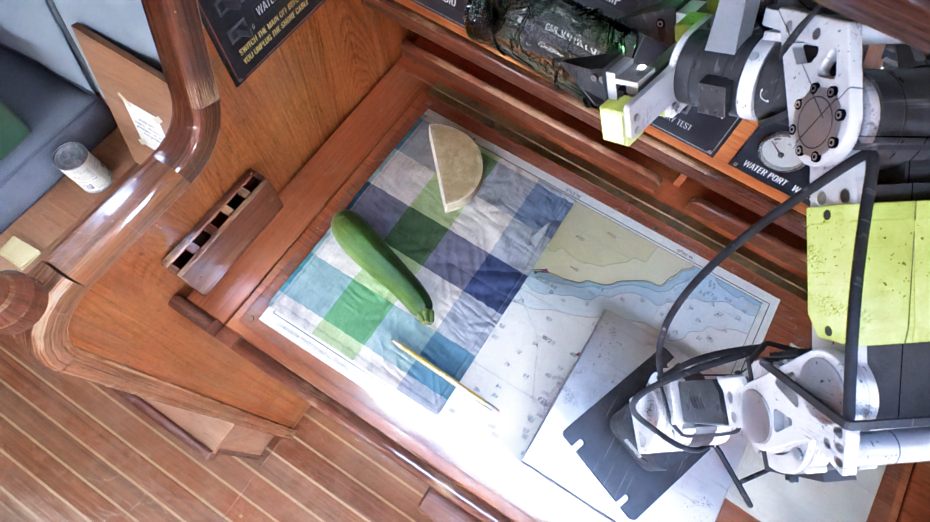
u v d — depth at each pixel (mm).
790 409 341
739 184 637
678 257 801
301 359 722
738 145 605
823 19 293
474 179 800
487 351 737
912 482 698
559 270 785
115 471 1431
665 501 660
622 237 809
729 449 686
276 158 765
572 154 858
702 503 661
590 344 728
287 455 1464
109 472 1430
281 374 688
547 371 730
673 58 404
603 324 739
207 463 1448
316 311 744
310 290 754
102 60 1120
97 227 569
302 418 1501
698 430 536
